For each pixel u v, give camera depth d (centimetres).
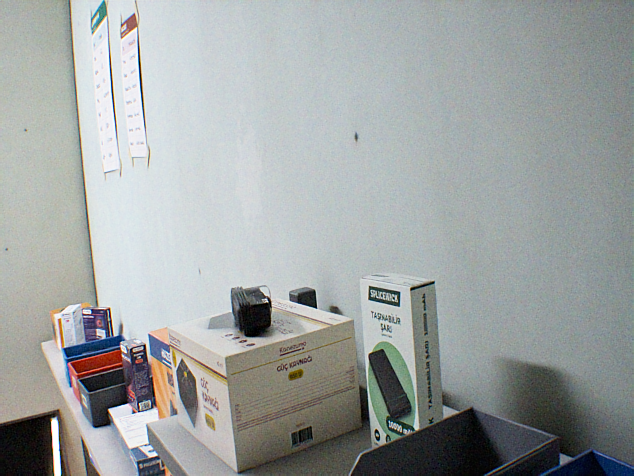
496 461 57.5
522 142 63.7
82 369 211.9
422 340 65.7
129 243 220.0
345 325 81.1
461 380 76.2
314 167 101.4
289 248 112.2
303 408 78.8
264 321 80.9
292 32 102.6
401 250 84.0
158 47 166.5
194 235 156.4
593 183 56.6
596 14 53.8
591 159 56.4
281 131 109.9
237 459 74.9
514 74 63.5
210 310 152.4
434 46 73.7
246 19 117.2
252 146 120.9
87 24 250.1
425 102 76.4
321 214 101.2
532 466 49.8
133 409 178.3
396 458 56.0
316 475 72.3
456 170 73.0
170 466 82.9
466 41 69.0
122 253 232.2
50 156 282.8
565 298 61.0
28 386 281.5
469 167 71.1
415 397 65.9
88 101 262.1
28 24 275.8
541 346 64.4
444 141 74.2
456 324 76.0
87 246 291.5
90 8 242.1
